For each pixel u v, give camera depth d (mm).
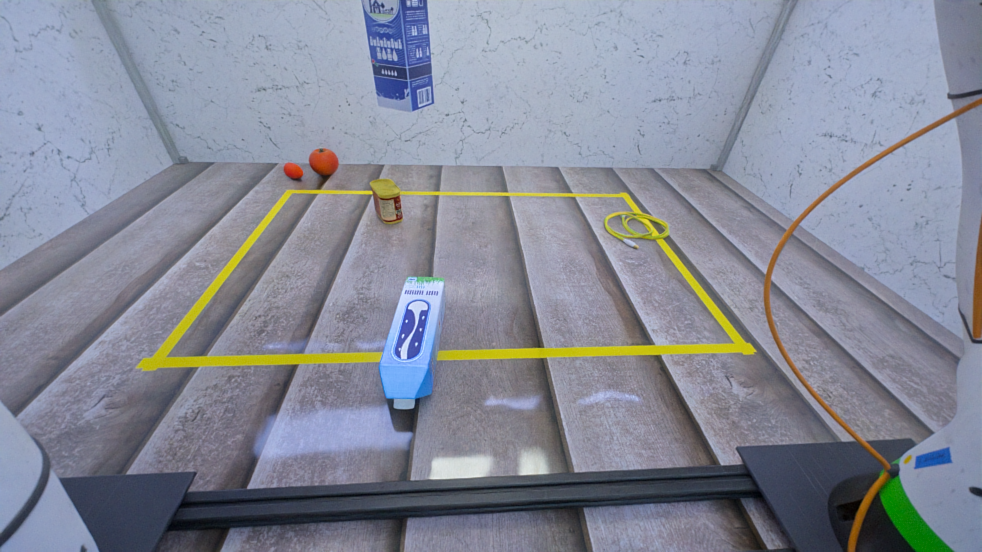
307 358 609
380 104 642
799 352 662
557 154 1295
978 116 337
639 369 618
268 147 1217
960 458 310
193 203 1006
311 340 640
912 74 779
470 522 431
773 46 1115
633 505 453
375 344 638
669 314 728
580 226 989
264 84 1104
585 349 648
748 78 1181
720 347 664
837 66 934
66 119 885
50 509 181
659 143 1294
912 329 722
